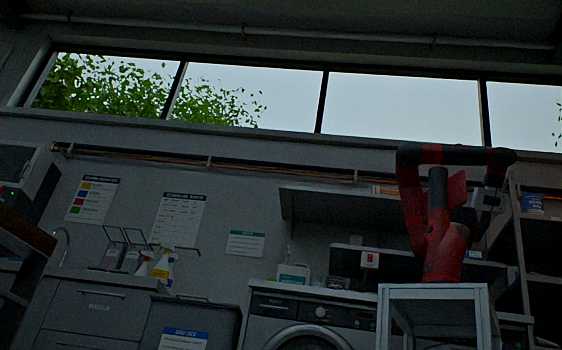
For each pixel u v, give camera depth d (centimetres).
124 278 247.1
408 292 173.7
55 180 346.7
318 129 375.4
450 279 186.0
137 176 348.7
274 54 416.2
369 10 395.2
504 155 214.8
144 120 371.0
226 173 345.4
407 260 265.6
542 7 367.6
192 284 302.5
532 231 267.8
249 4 408.4
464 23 389.4
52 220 333.5
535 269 294.6
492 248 290.6
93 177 350.0
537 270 294.2
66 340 234.5
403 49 401.6
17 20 434.3
